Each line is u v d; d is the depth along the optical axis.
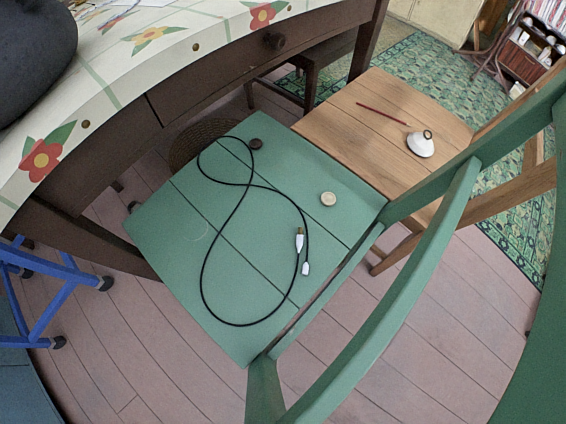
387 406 0.645
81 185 0.250
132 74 0.174
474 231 0.908
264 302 0.379
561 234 0.066
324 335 0.754
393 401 0.651
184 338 0.739
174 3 0.241
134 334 0.732
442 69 1.425
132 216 0.437
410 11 1.615
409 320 0.768
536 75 1.138
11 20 0.085
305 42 0.406
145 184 0.985
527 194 0.228
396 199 0.407
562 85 0.098
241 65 0.335
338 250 0.415
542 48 1.106
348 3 0.397
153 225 0.430
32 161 0.139
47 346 0.584
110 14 0.256
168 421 0.610
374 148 0.509
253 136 0.517
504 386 0.621
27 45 0.110
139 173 1.009
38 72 0.137
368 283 0.826
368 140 0.518
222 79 0.328
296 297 0.382
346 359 0.152
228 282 0.391
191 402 0.648
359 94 0.585
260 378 0.248
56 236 0.238
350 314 0.782
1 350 0.452
